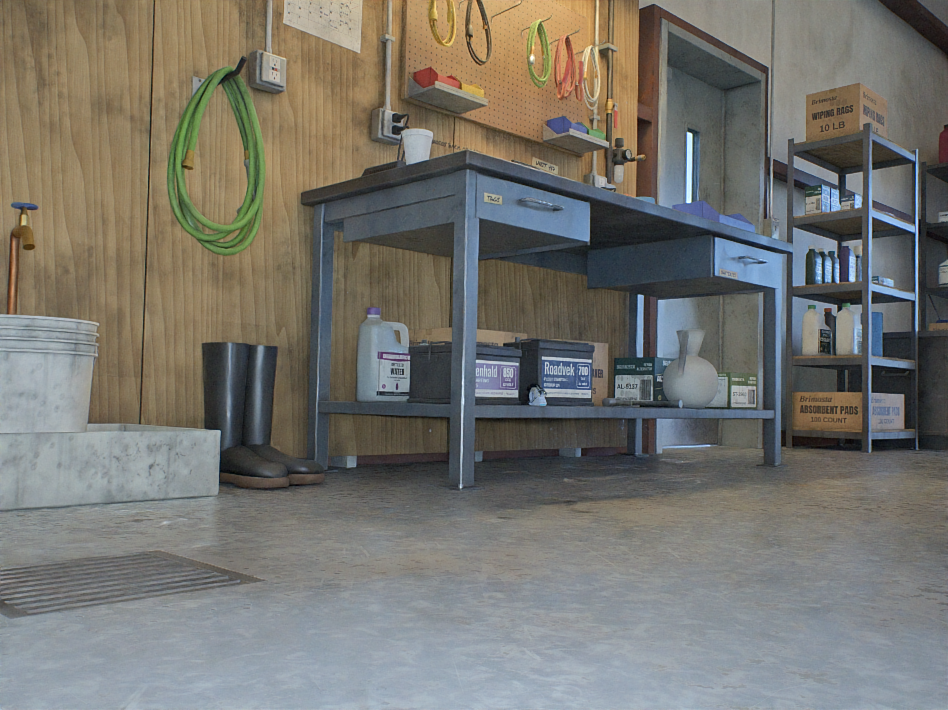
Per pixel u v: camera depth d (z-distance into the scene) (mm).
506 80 3532
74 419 2061
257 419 2479
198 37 2646
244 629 902
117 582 1130
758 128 5036
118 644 842
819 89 5970
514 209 2495
